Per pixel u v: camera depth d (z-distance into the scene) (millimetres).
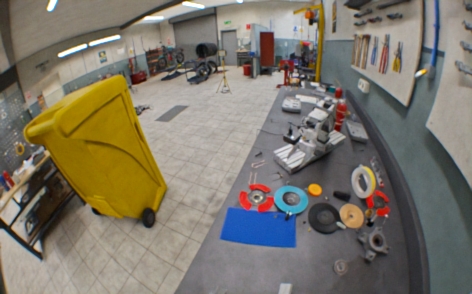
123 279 898
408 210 357
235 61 8137
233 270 375
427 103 329
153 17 5957
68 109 548
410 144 451
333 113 561
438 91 237
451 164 196
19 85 513
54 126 488
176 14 6727
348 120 1021
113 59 5970
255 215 517
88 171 909
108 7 2754
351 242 386
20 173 619
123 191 1057
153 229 1348
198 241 1271
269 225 483
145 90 5785
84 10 2085
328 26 2455
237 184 635
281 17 5851
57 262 771
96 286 760
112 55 5832
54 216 1085
